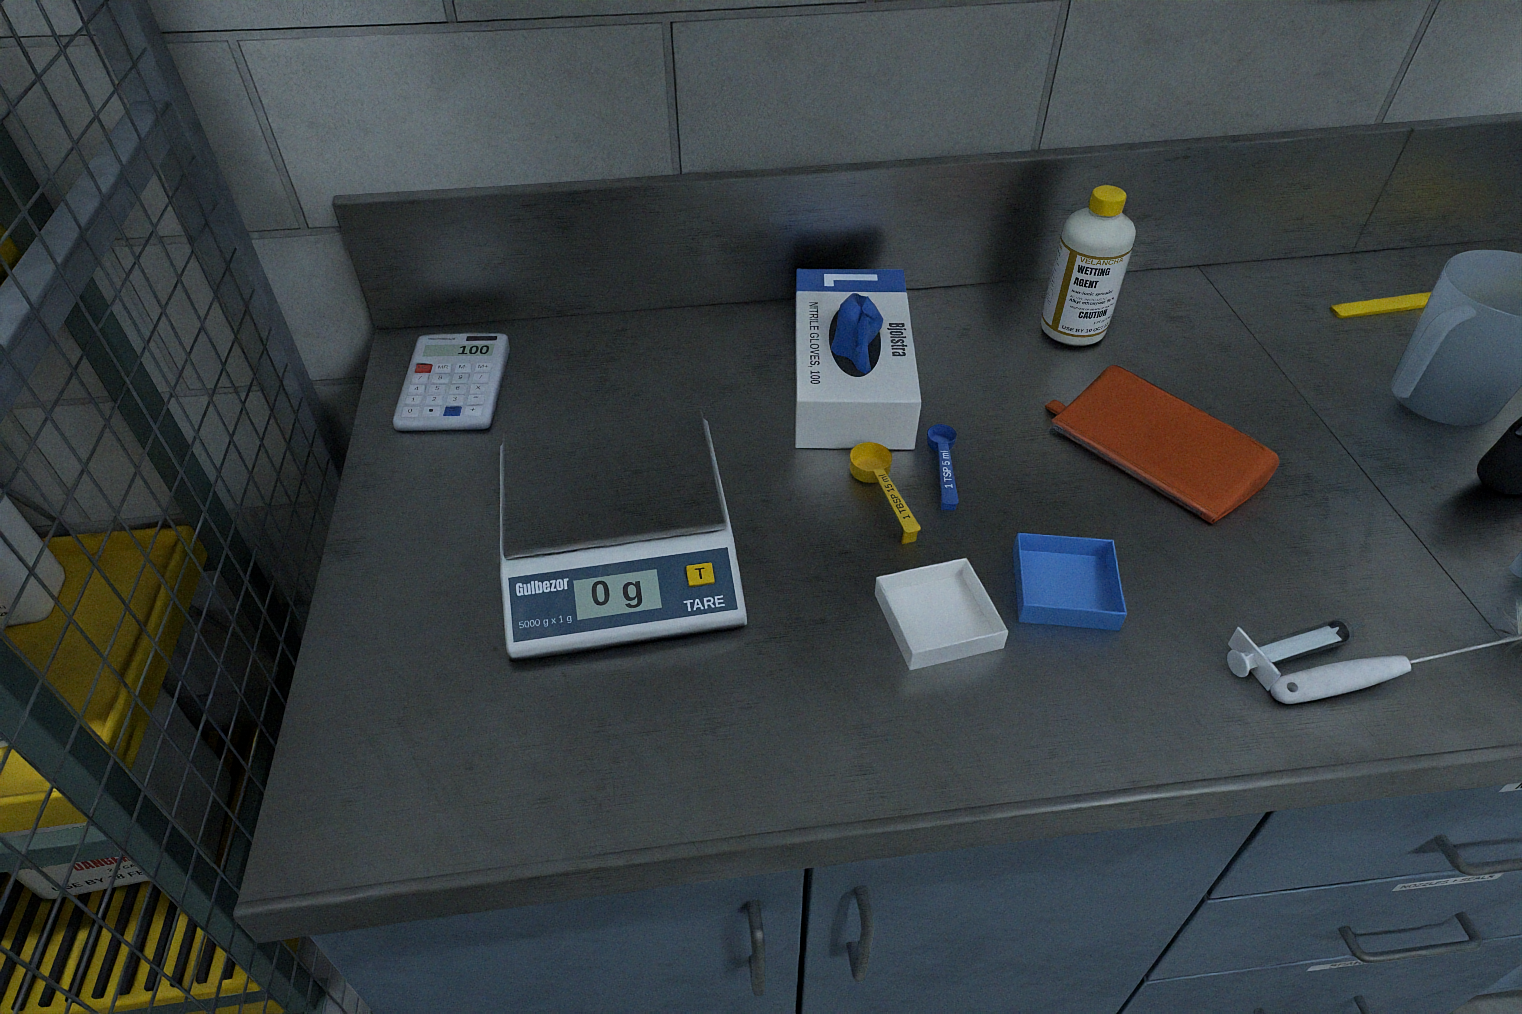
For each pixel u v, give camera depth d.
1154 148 1.119
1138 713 0.790
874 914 0.887
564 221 1.085
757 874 0.741
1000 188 1.126
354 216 1.051
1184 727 0.782
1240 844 0.878
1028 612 0.843
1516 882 1.033
